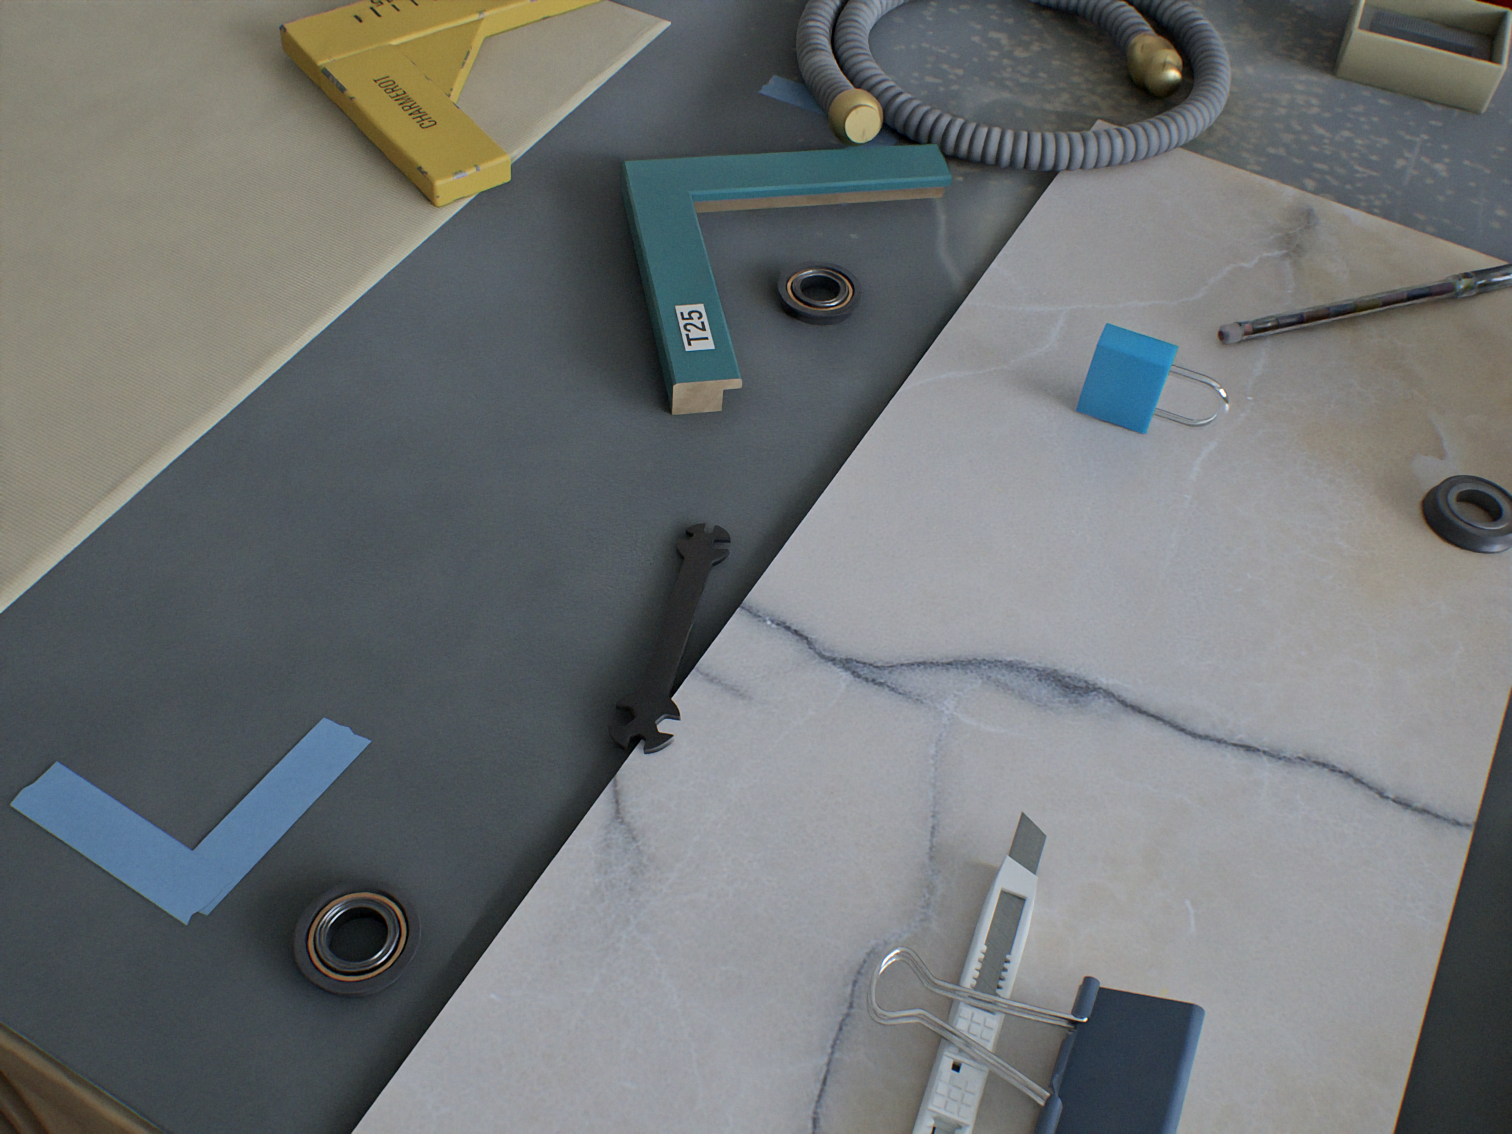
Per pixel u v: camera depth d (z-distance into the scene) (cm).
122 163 64.9
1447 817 47.1
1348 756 48.4
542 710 48.1
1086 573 52.8
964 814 46.1
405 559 51.8
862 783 46.6
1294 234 66.6
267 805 45.2
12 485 52.7
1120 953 43.4
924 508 54.4
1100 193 67.7
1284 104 74.1
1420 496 56.3
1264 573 53.3
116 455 53.9
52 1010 40.7
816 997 41.9
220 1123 39.1
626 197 64.6
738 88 72.1
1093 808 46.5
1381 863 45.9
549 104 70.0
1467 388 60.5
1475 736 49.2
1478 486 55.8
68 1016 40.7
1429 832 46.7
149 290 59.7
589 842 44.7
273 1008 41.1
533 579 51.6
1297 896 45.0
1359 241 66.5
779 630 50.3
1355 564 53.9
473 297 60.9
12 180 63.7
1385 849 46.2
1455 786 47.9
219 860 43.9
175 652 48.7
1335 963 43.6
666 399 57.8
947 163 69.1
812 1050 40.9
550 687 48.7
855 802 46.1
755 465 55.8
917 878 44.6
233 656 48.7
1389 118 73.9
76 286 59.6
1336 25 79.5
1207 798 47.0
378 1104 39.3
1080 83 74.2
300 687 48.1
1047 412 58.1
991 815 46.1
